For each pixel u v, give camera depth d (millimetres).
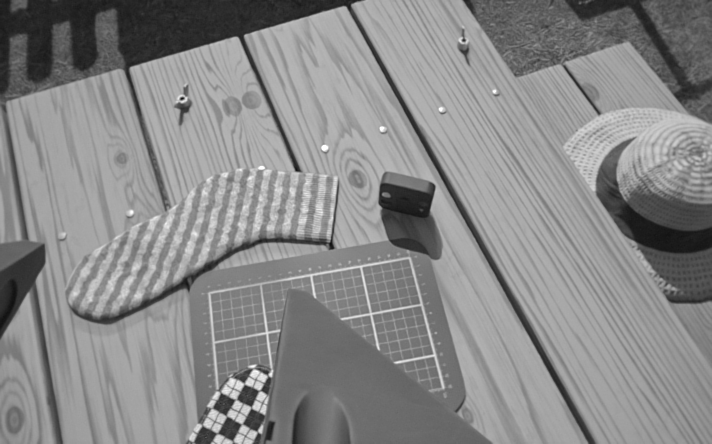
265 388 555
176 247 619
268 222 638
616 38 1739
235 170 668
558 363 576
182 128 703
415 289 608
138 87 732
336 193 663
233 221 638
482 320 596
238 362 573
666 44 1729
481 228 643
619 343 585
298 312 119
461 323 594
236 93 728
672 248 915
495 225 645
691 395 563
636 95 1085
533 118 712
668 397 562
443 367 571
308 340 108
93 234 638
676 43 1731
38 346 584
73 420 550
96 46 1719
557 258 627
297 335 109
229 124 706
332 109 717
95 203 656
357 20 794
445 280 615
